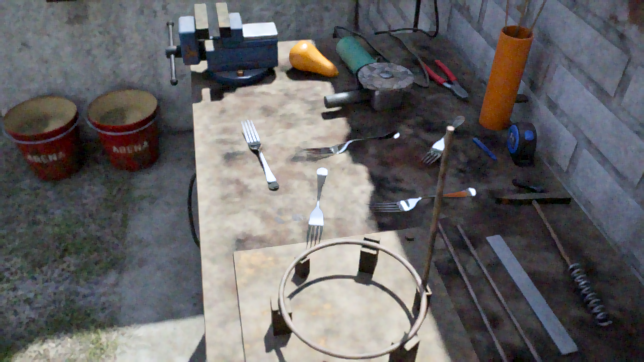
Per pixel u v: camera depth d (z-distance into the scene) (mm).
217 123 1143
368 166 1046
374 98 1166
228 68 1259
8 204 2177
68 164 2265
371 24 2176
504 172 1040
